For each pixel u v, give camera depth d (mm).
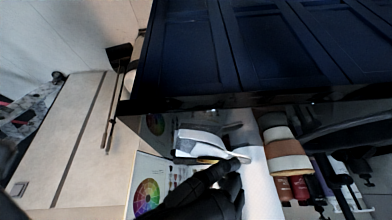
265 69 343
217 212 96
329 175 578
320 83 304
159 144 433
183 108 267
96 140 940
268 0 516
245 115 288
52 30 954
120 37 1017
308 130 382
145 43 413
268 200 410
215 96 277
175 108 268
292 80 312
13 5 823
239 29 422
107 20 915
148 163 514
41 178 836
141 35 961
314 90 271
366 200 685
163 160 599
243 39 397
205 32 436
